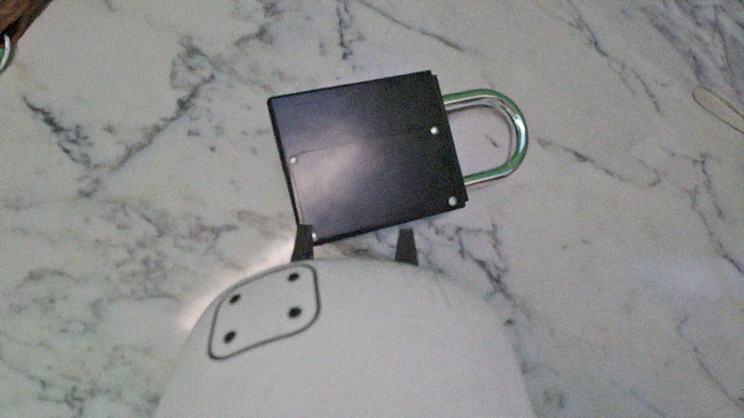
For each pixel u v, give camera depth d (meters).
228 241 0.182
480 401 0.061
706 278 0.198
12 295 0.174
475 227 0.191
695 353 0.195
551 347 0.190
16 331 0.173
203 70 0.187
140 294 0.178
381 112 0.160
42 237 0.177
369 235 0.187
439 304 0.073
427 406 0.056
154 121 0.184
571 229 0.194
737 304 0.198
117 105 0.183
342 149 0.156
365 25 0.194
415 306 0.071
